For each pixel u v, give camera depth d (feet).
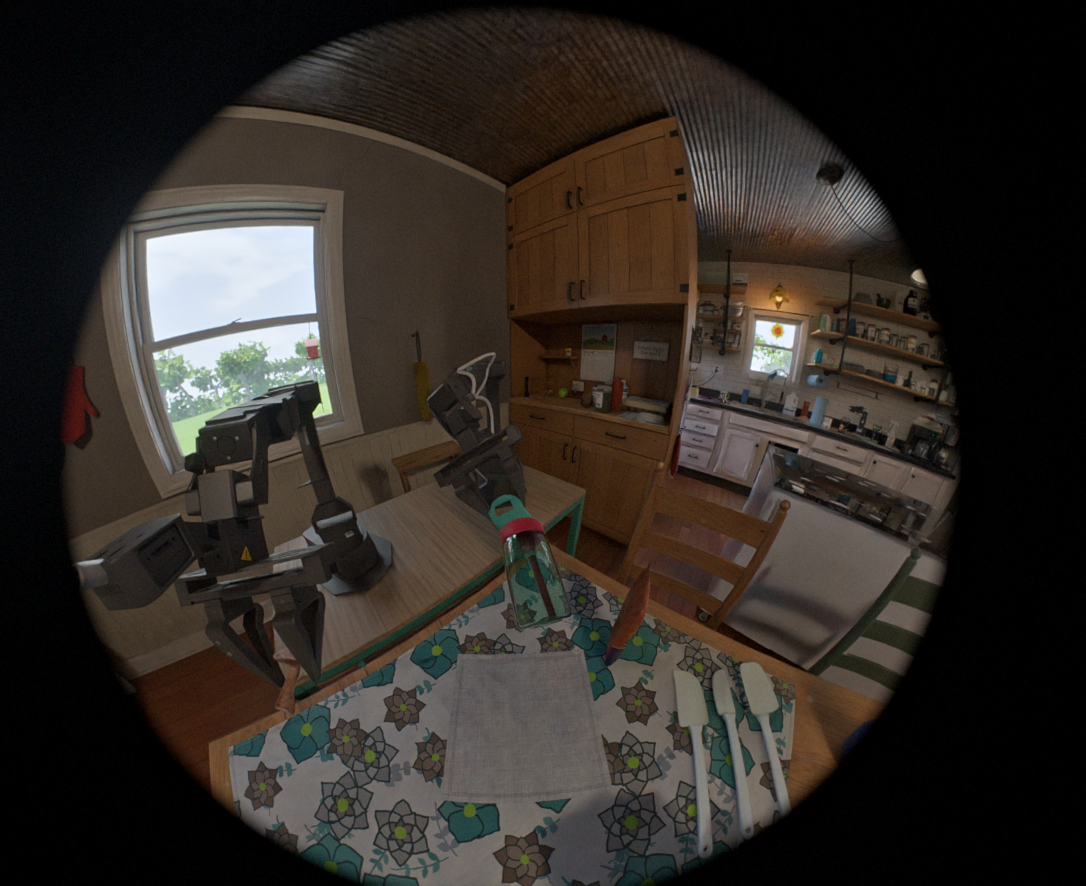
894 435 2.433
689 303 2.646
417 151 2.283
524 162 2.925
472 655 1.042
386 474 4.144
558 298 4.047
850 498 1.237
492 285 4.523
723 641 0.902
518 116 1.797
